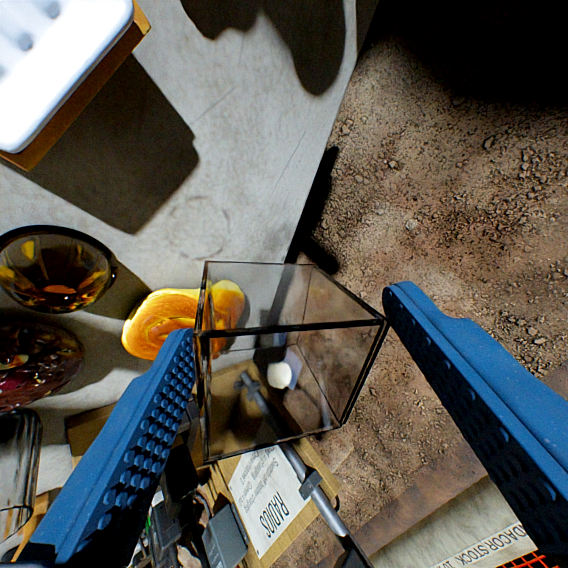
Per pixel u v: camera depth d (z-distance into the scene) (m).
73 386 0.244
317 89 0.246
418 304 0.071
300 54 0.215
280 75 0.213
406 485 0.801
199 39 0.164
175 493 0.262
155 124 0.173
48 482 0.292
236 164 0.231
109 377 0.267
